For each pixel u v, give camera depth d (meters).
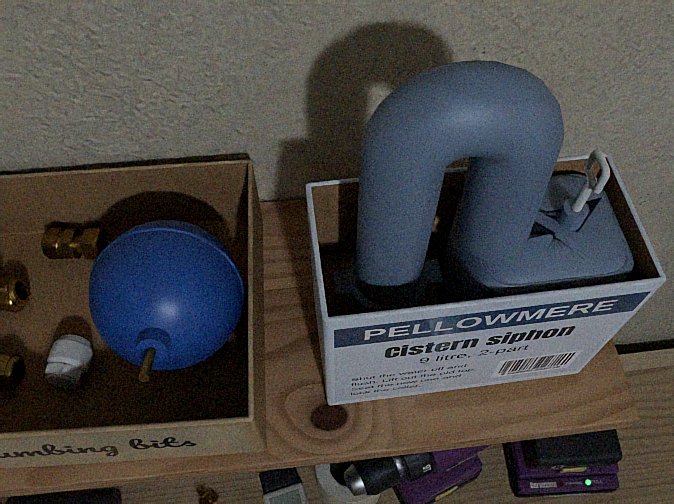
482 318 0.329
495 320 0.333
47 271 0.479
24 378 0.434
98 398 0.426
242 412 0.421
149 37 0.367
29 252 0.488
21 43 0.360
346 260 0.415
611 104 0.464
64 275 0.477
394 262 0.317
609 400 0.429
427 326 0.328
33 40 0.359
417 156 0.247
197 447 0.387
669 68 0.437
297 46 0.386
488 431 0.418
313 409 0.427
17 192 0.453
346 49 0.392
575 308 0.334
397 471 0.618
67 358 0.414
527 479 0.806
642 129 0.493
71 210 0.477
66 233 0.469
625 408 0.426
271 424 0.421
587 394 0.431
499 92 0.236
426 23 0.381
